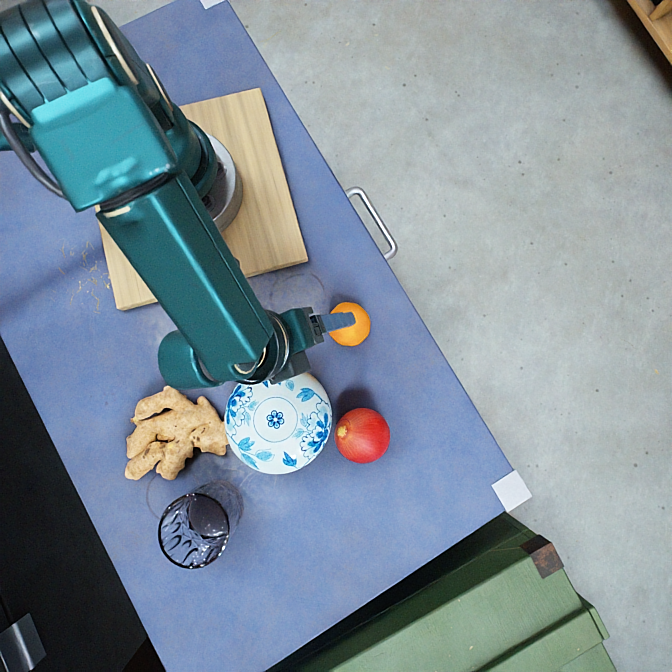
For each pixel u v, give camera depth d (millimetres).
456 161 1358
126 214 244
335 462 619
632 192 1367
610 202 1360
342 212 671
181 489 606
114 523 596
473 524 614
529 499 1224
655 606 1198
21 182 658
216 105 666
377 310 652
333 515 609
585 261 1329
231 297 285
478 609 693
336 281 655
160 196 240
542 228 1339
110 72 226
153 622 581
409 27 1417
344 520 608
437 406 635
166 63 694
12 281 636
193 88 690
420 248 1314
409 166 1350
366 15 1417
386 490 616
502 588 698
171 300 284
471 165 1359
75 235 650
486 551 783
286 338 411
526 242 1330
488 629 689
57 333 629
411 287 1297
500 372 1271
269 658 580
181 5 709
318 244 662
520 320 1296
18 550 756
